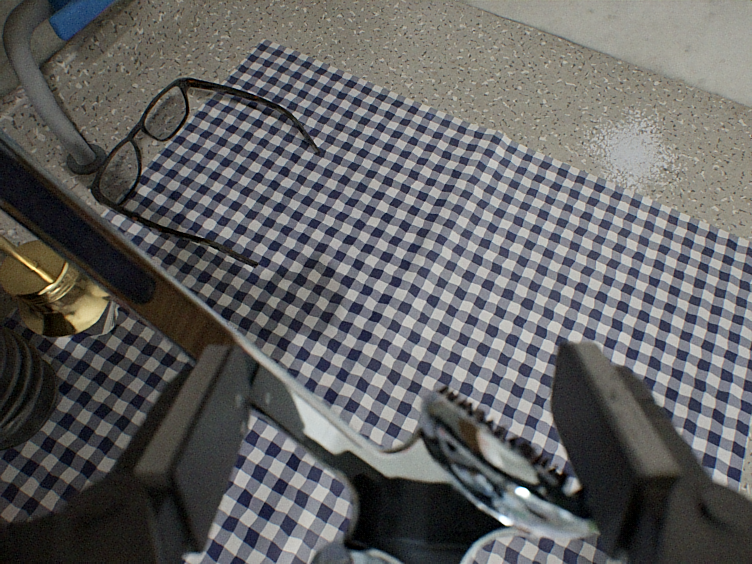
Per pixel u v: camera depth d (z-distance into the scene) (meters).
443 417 0.097
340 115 0.456
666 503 0.073
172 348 0.354
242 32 0.501
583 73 0.494
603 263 0.399
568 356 0.102
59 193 0.137
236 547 0.301
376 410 0.340
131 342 0.354
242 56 0.486
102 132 0.439
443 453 0.098
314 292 0.377
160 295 0.126
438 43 0.505
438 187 0.424
